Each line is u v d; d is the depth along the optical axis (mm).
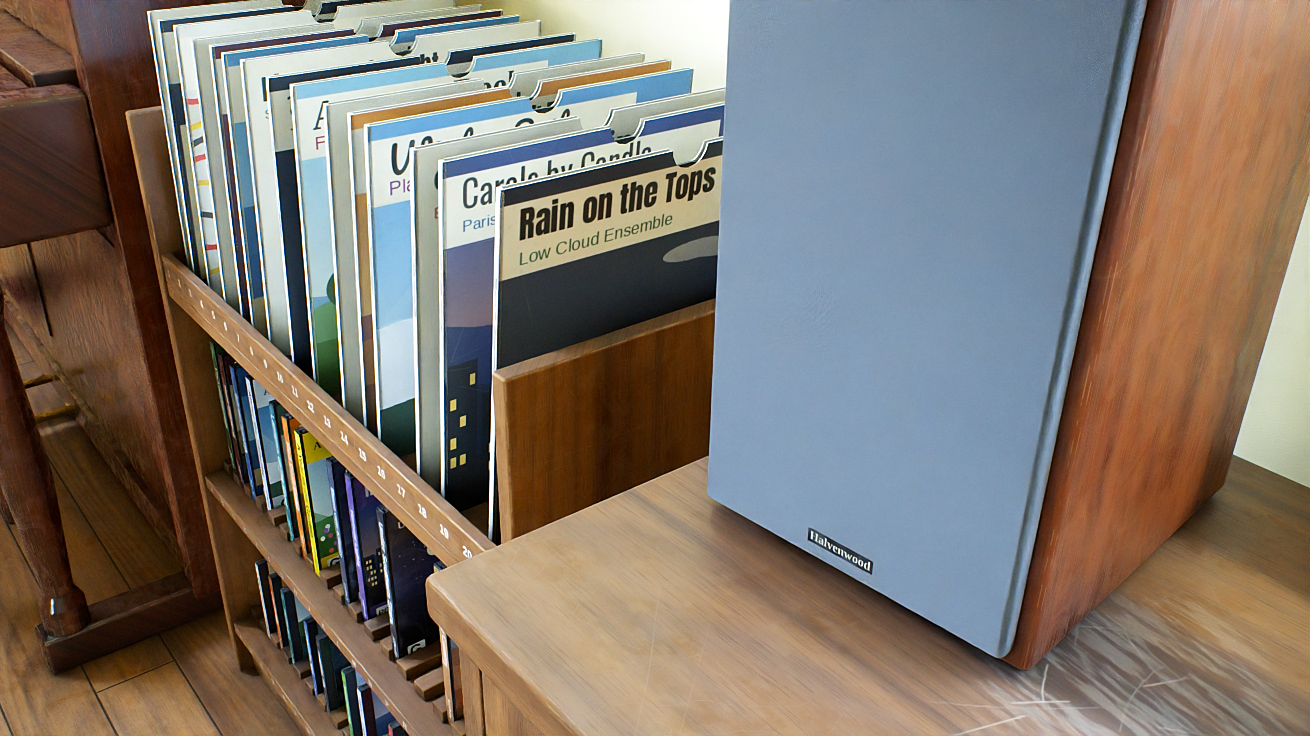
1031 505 486
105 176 1409
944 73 449
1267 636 566
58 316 2041
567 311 820
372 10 1260
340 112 906
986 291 467
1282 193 556
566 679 531
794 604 581
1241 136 486
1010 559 502
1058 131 423
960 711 518
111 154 1402
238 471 1469
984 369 480
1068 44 410
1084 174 421
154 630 1694
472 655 573
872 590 592
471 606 576
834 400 546
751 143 531
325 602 1268
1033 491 483
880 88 472
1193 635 566
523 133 852
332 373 1114
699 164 832
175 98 1208
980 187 454
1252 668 546
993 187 449
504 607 575
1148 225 446
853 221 504
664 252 854
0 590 1786
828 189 508
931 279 484
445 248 814
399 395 994
